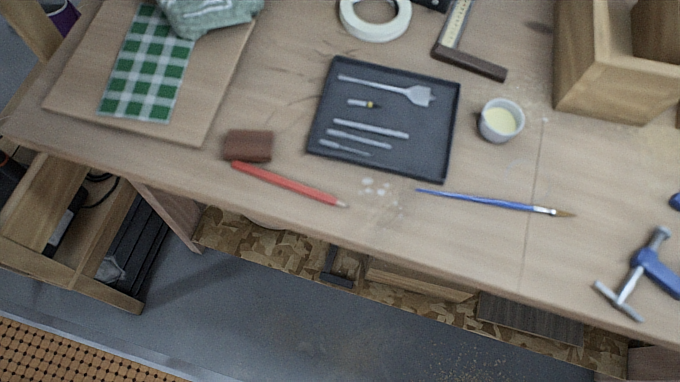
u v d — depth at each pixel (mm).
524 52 747
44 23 718
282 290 1469
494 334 1290
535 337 1293
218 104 665
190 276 1470
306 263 1338
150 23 709
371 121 677
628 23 759
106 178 1087
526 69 734
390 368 1397
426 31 752
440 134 675
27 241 830
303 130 668
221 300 1447
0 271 1443
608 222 639
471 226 626
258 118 672
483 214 633
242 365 1377
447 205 636
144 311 1421
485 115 676
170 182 626
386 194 637
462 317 1303
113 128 653
